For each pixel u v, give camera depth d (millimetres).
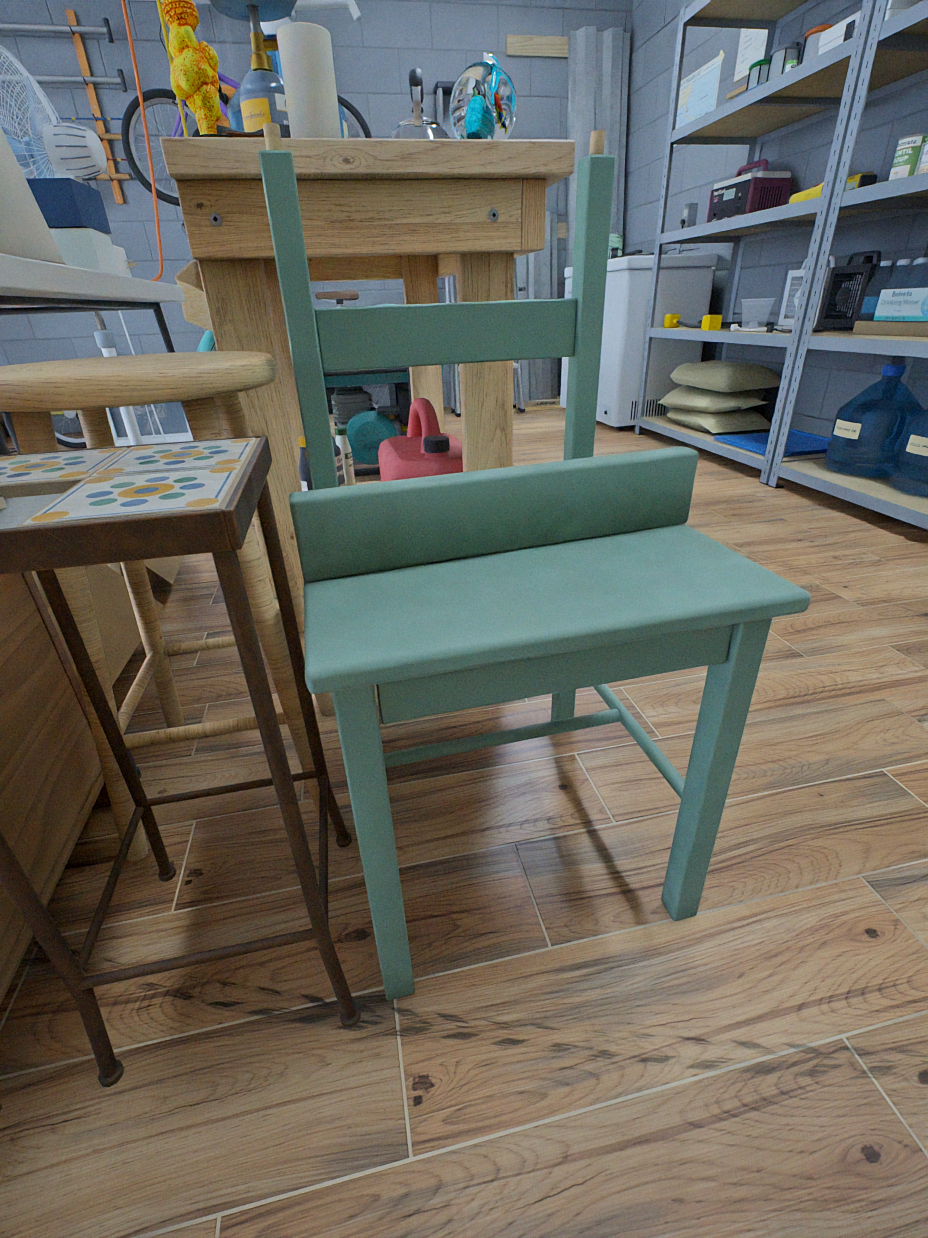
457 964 657
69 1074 575
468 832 821
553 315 692
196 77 714
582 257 665
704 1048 574
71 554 334
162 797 705
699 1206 475
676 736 984
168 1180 501
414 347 671
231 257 811
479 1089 551
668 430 2882
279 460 984
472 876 757
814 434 2515
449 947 674
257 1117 538
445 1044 586
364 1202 484
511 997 623
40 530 324
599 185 633
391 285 3903
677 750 954
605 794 875
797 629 1283
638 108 3564
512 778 911
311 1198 488
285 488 1008
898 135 2035
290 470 996
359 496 498
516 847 796
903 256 2073
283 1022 610
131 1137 529
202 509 346
